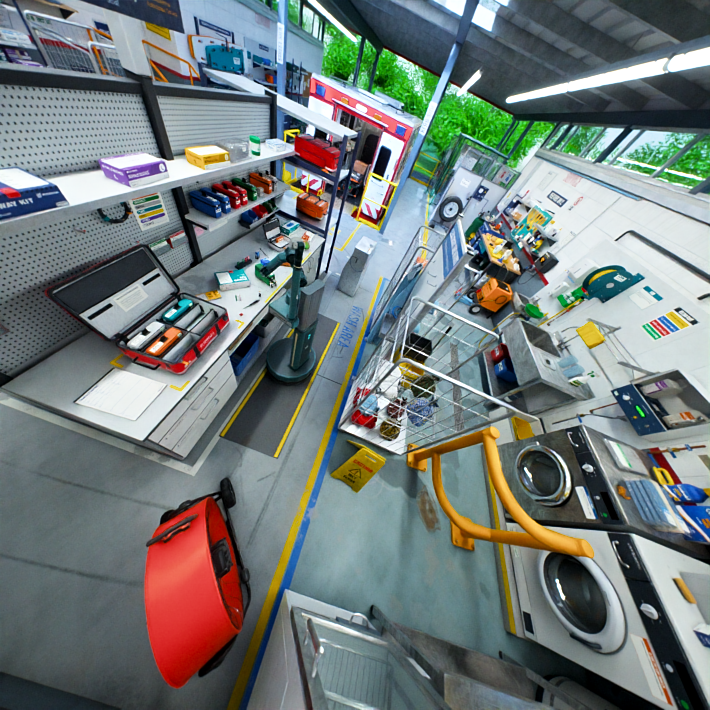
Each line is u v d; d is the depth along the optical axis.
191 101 1.304
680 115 2.715
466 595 1.744
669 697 1.035
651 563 1.245
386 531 1.835
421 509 2.017
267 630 1.347
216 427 1.910
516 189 5.897
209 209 1.552
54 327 1.127
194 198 1.524
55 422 1.615
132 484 1.546
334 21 6.192
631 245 2.616
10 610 1.137
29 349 1.070
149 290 1.268
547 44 3.154
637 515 1.416
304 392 2.348
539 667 1.623
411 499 2.042
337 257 4.208
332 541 1.691
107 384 1.117
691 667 1.018
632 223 2.708
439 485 1.814
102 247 1.181
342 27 6.671
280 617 1.214
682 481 1.625
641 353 2.129
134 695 1.104
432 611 1.627
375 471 1.684
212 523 1.435
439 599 1.680
